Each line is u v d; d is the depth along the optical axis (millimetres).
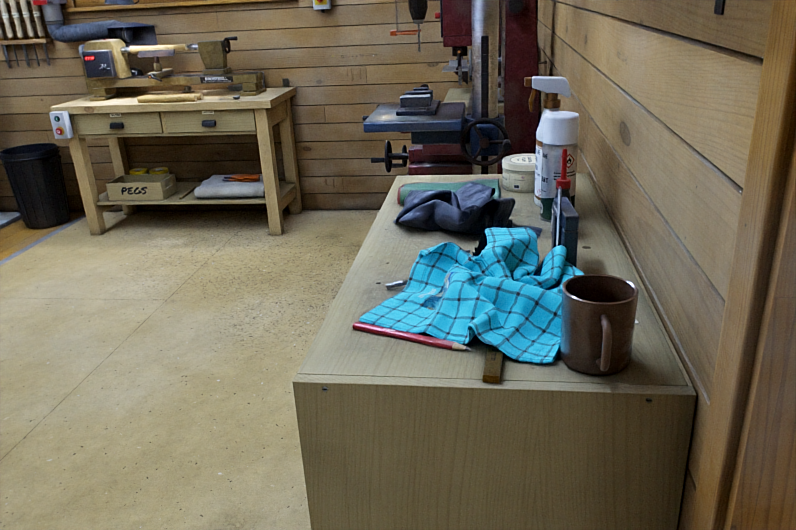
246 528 1808
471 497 830
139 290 3342
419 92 1915
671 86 855
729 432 600
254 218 4331
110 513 1888
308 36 4005
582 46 1722
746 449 588
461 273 933
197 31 4085
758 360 559
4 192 4711
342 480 848
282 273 3451
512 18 2495
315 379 800
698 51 743
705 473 657
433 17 3865
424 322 906
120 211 4632
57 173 4327
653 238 945
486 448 798
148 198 4093
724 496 626
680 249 808
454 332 874
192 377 2546
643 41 1017
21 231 4328
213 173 4435
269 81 4143
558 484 804
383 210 1399
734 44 631
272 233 4003
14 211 4767
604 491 798
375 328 897
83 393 2480
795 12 468
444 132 1887
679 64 819
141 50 3916
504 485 815
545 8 2987
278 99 3802
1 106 4459
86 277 3538
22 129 4503
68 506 1923
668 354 812
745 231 558
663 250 889
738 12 622
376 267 1114
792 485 595
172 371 2594
